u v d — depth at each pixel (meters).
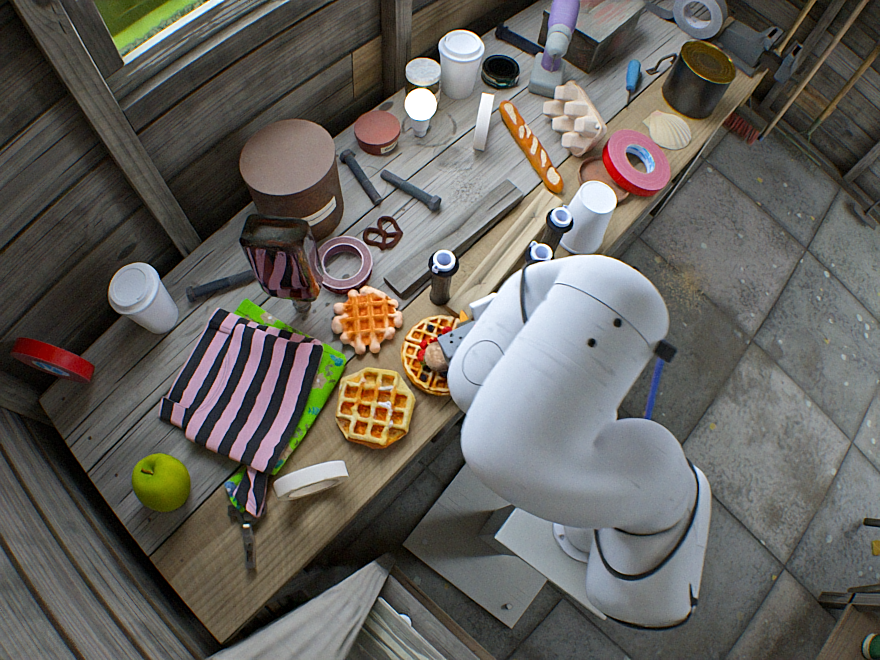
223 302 0.948
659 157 1.042
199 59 0.681
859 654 1.347
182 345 0.921
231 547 0.817
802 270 1.995
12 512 0.621
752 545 1.646
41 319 0.831
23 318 0.791
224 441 0.837
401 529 1.653
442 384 0.884
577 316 0.334
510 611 1.567
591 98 1.128
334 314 0.945
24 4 0.431
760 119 2.102
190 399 0.878
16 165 0.605
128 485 0.840
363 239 0.988
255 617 1.160
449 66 1.019
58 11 0.469
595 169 1.057
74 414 0.875
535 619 1.572
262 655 0.169
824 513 1.680
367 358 0.921
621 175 1.005
